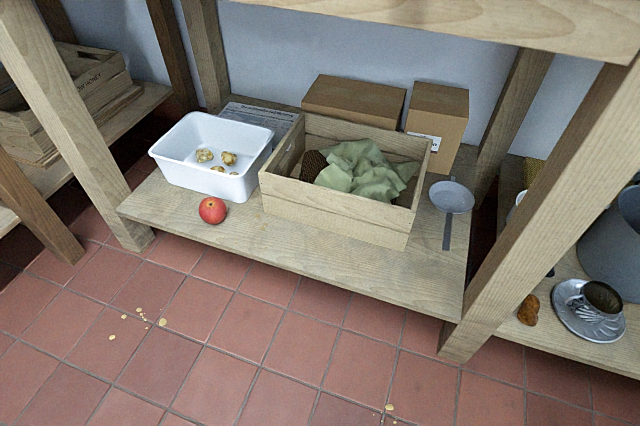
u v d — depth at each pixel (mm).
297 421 779
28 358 852
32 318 920
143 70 1380
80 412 778
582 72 884
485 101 1022
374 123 968
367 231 830
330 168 840
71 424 761
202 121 1031
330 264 815
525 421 787
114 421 769
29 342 878
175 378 832
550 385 835
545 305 755
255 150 1037
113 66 1143
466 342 786
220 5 1086
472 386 833
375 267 812
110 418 772
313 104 984
